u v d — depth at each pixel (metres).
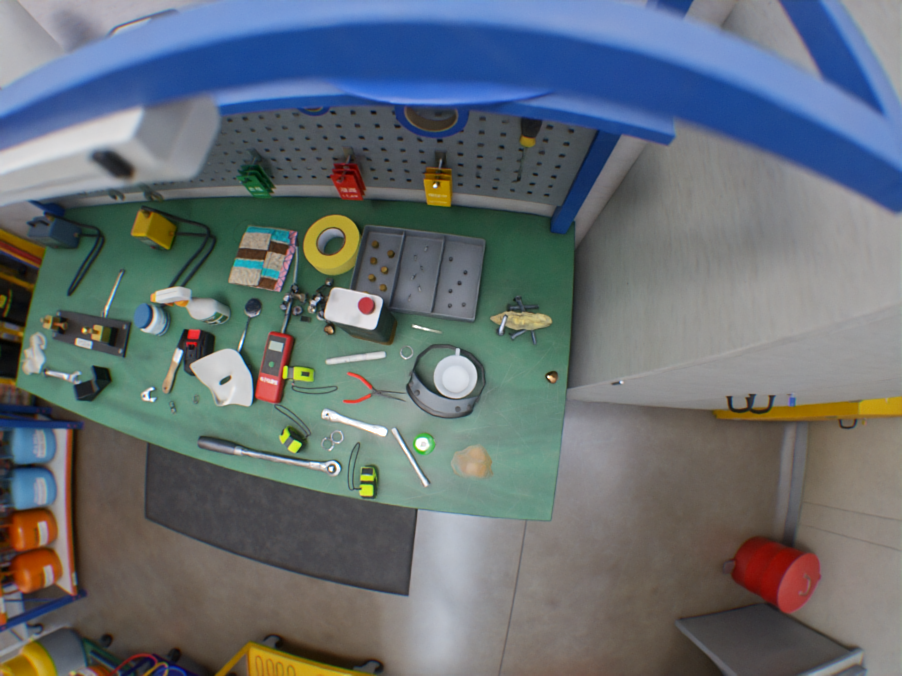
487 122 0.620
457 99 0.309
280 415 0.899
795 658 0.884
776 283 0.303
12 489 1.131
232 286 0.961
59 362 0.916
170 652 1.328
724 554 1.536
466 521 1.598
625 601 1.509
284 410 0.901
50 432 1.463
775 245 0.305
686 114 0.111
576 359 1.039
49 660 1.006
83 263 0.974
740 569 1.442
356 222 0.991
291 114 0.617
